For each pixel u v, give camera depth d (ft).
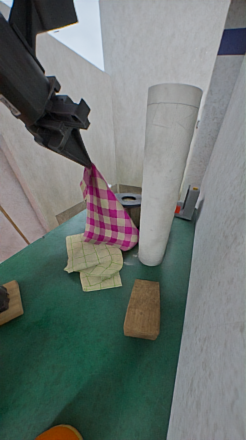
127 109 6.232
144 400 0.483
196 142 1.994
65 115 0.450
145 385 0.514
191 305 0.663
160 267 0.979
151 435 0.422
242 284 0.288
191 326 0.558
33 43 0.373
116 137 7.199
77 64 4.206
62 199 5.405
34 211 4.482
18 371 0.518
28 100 0.411
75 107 0.395
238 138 0.659
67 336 0.624
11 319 0.653
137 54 4.965
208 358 0.334
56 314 0.695
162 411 0.464
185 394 0.396
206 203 1.128
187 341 0.546
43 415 0.438
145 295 0.713
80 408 0.458
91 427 0.427
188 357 0.475
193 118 0.434
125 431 0.425
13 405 0.449
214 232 0.633
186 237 1.283
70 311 0.712
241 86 0.997
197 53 4.518
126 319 0.580
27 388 0.484
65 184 5.313
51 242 1.127
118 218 0.970
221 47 1.361
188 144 0.495
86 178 0.768
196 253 0.943
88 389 0.496
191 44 4.427
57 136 0.525
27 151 3.737
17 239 4.229
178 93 0.377
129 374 0.537
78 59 4.181
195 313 0.560
